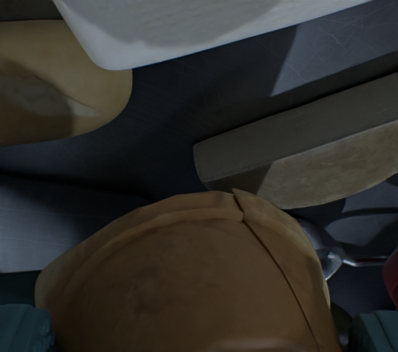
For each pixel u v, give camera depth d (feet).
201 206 0.503
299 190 1.255
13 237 1.093
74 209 1.201
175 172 1.290
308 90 1.160
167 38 0.630
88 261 0.492
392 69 1.156
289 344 0.411
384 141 1.159
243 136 1.191
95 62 0.653
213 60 1.052
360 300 2.055
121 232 0.494
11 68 0.857
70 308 0.495
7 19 0.909
